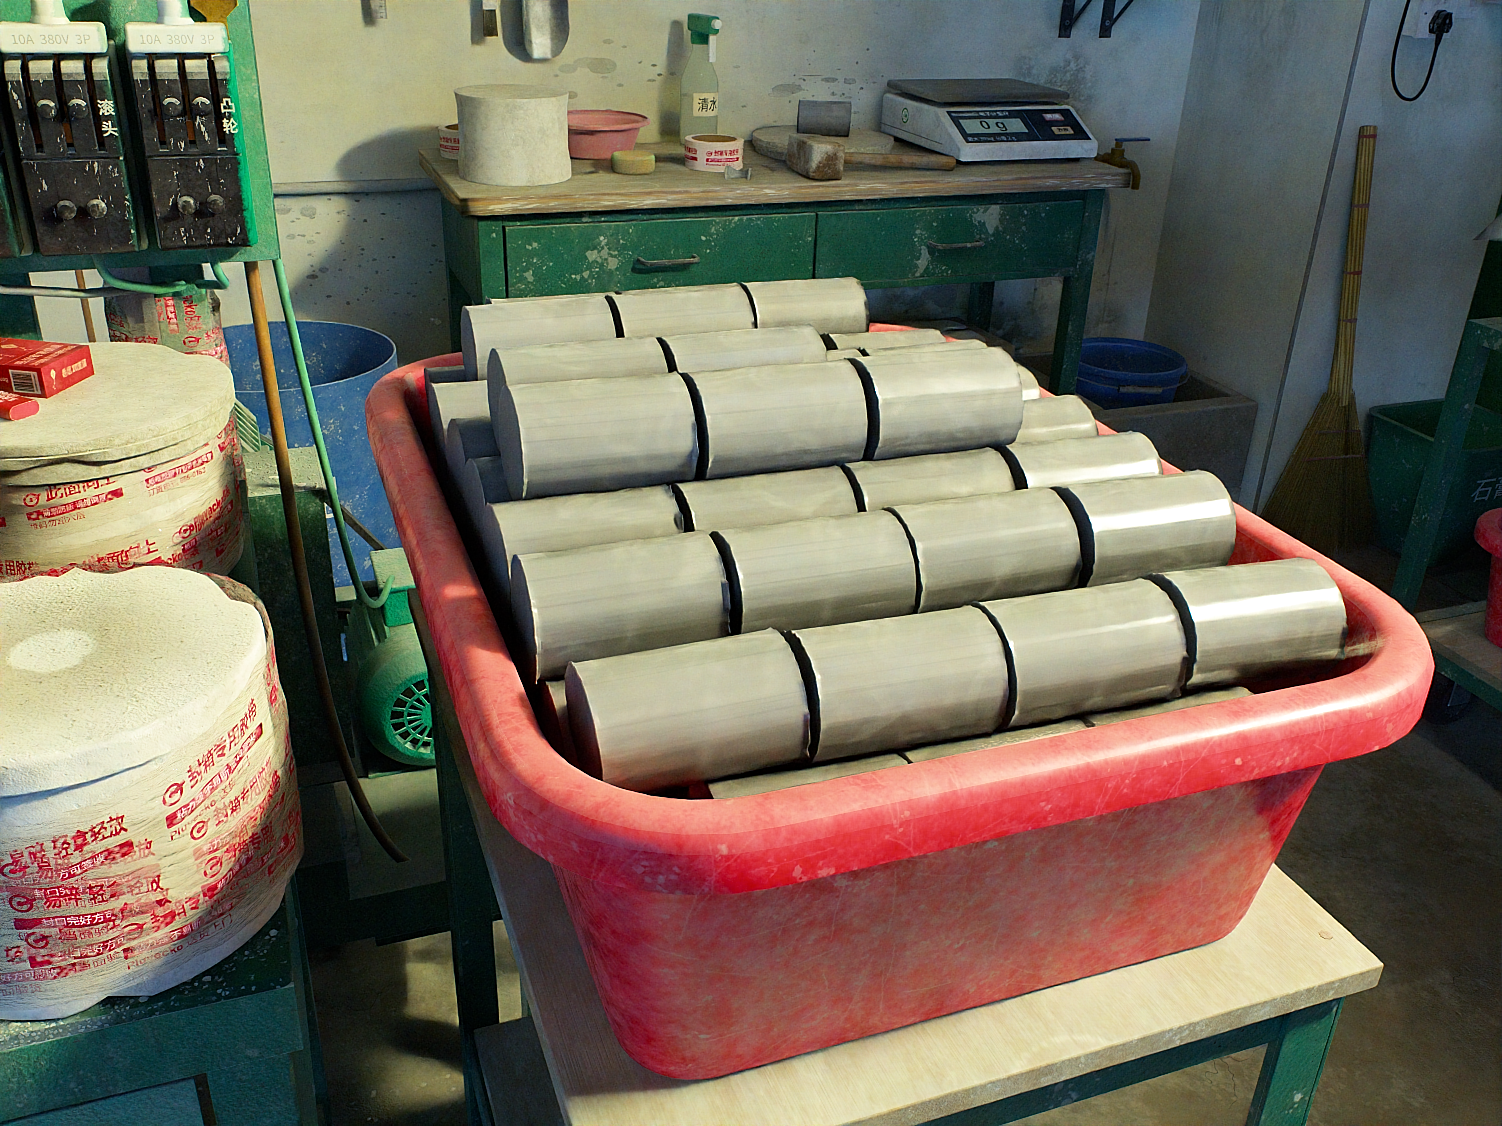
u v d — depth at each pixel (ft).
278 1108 2.214
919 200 7.787
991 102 8.420
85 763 1.833
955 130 8.035
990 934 2.188
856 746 2.030
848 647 2.025
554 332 2.971
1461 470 8.904
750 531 2.244
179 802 1.958
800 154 7.539
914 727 2.044
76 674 1.985
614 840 1.719
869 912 2.030
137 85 3.090
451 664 2.098
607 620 2.105
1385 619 2.280
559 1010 2.290
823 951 2.048
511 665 2.065
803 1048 2.196
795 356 2.663
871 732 2.018
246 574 3.272
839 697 1.986
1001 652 2.078
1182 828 2.203
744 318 3.125
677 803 1.749
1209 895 2.367
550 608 2.075
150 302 3.616
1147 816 2.145
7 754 1.796
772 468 2.480
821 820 1.747
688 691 1.918
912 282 8.005
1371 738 2.074
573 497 2.353
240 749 2.019
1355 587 2.384
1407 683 2.104
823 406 2.458
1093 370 9.422
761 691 1.948
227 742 2.021
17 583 2.243
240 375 7.860
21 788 1.802
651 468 2.383
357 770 4.628
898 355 2.585
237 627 2.123
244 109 3.373
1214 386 9.647
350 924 4.345
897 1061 2.213
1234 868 2.342
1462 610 7.404
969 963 2.218
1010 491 2.446
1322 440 9.042
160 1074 2.073
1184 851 2.248
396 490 2.678
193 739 1.951
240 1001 2.067
